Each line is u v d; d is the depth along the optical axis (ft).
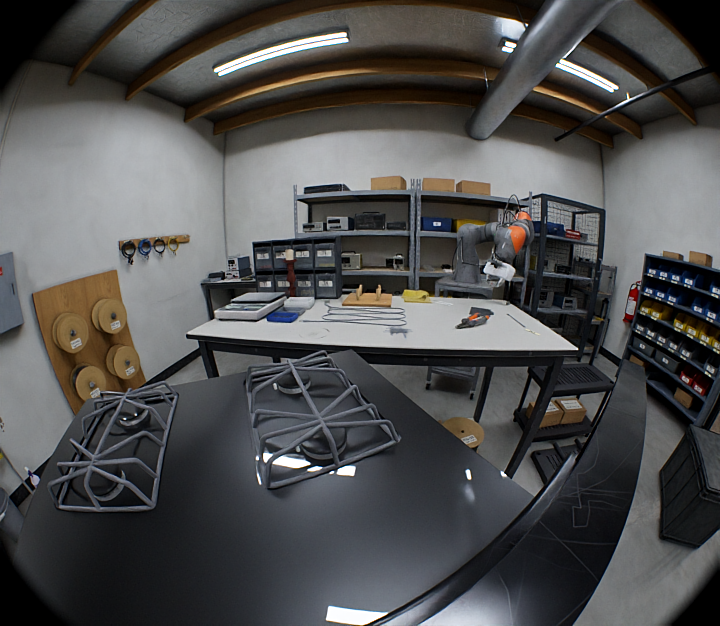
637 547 1.129
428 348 2.383
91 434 0.860
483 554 0.371
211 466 0.916
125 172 4.048
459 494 0.826
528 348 2.266
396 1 2.018
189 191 6.887
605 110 3.656
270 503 0.786
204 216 7.978
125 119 3.264
